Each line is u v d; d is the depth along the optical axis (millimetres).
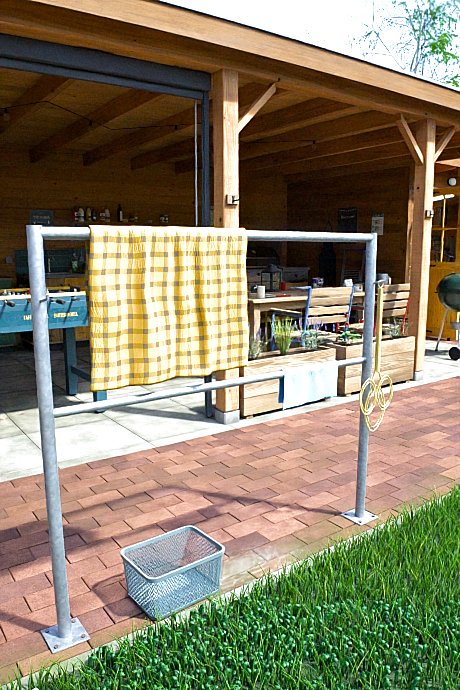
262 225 8880
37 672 1485
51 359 6008
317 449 3235
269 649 1582
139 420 3811
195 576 1951
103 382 1577
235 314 1813
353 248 8037
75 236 1467
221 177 3430
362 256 7913
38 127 5458
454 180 7594
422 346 4896
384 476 2832
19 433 3533
